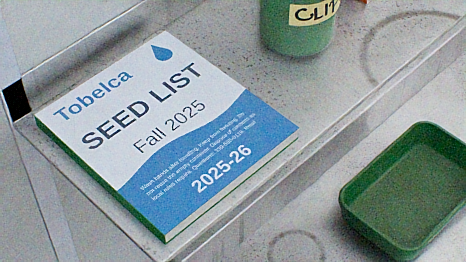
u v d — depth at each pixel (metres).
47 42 0.652
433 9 0.758
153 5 0.720
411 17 0.751
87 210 0.836
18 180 0.724
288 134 0.639
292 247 1.122
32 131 0.666
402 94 1.267
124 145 0.635
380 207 1.161
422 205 1.161
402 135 1.191
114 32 0.702
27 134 0.663
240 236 1.110
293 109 0.675
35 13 0.623
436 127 1.203
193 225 0.599
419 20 0.748
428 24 0.744
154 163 0.622
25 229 0.775
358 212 1.156
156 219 0.586
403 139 1.195
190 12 0.762
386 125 1.271
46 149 0.652
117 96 0.671
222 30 0.744
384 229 1.135
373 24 0.745
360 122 1.200
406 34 0.735
